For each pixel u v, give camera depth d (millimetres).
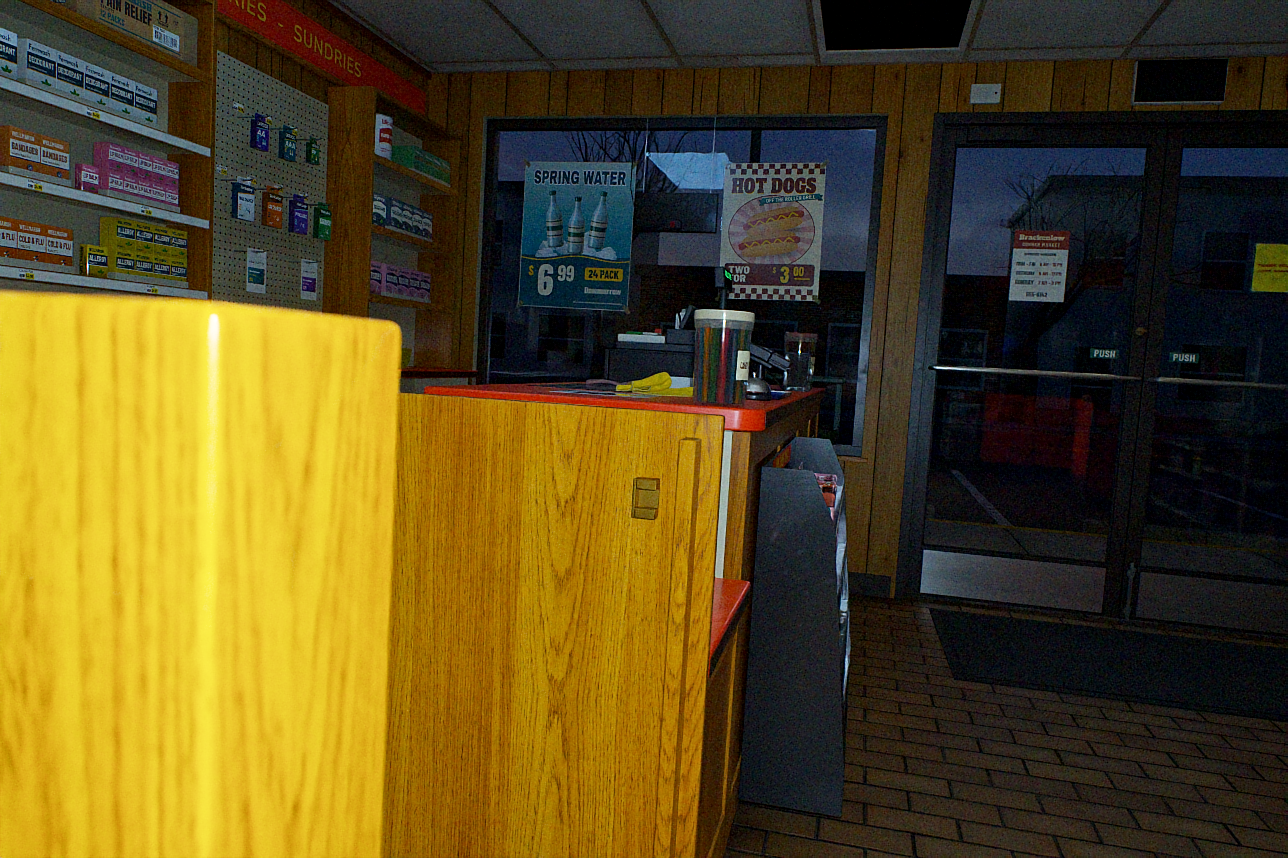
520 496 1182
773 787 1794
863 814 2029
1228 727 2693
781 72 3997
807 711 1768
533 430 1172
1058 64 3726
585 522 1163
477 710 1217
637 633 1155
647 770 1163
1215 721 2737
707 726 1352
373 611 323
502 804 1217
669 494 1133
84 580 249
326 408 285
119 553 246
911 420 3951
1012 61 3760
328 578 294
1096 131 3751
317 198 3573
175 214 2657
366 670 322
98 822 253
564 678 1183
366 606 318
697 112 4098
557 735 1191
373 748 331
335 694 303
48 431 249
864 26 3472
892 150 3904
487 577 1201
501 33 3807
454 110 4383
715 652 1192
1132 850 1940
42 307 247
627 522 1149
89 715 252
